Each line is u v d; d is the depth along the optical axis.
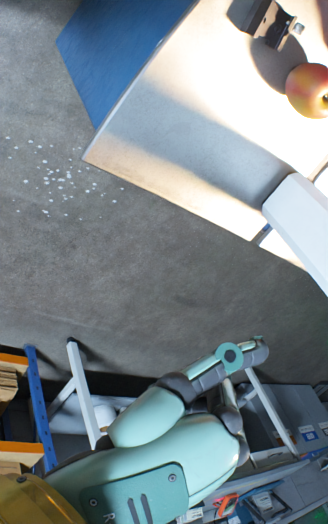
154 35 0.344
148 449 0.130
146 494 0.119
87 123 1.098
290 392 3.188
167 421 0.140
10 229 1.251
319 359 3.197
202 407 0.194
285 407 2.936
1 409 1.575
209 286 1.863
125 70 0.369
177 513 0.126
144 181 0.396
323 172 0.481
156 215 1.448
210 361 0.165
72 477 0.118
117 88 0.368
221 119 0.374
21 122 1.014
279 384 3.235
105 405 1.826
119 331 1.860
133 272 1.614
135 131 0.352
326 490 3.023
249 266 1.868
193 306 1.930
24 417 1.918
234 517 1.968
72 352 1.691
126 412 0.144
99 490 0.115
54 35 0.871
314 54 0.349
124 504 0.116
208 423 0.143
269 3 0.277
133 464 0.124
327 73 0.318
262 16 0.286
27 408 1.971
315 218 0.401
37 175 1.155
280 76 0.358
